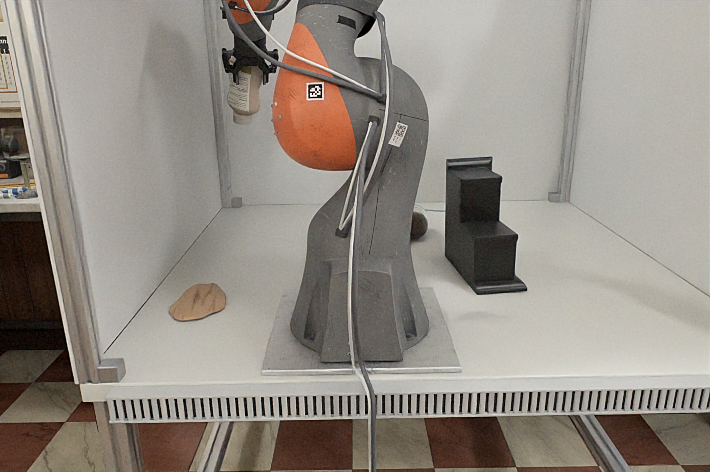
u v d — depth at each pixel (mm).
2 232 2259
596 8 1550
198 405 800
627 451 1763
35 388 2146
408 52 1648
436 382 819
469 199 1161
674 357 870
